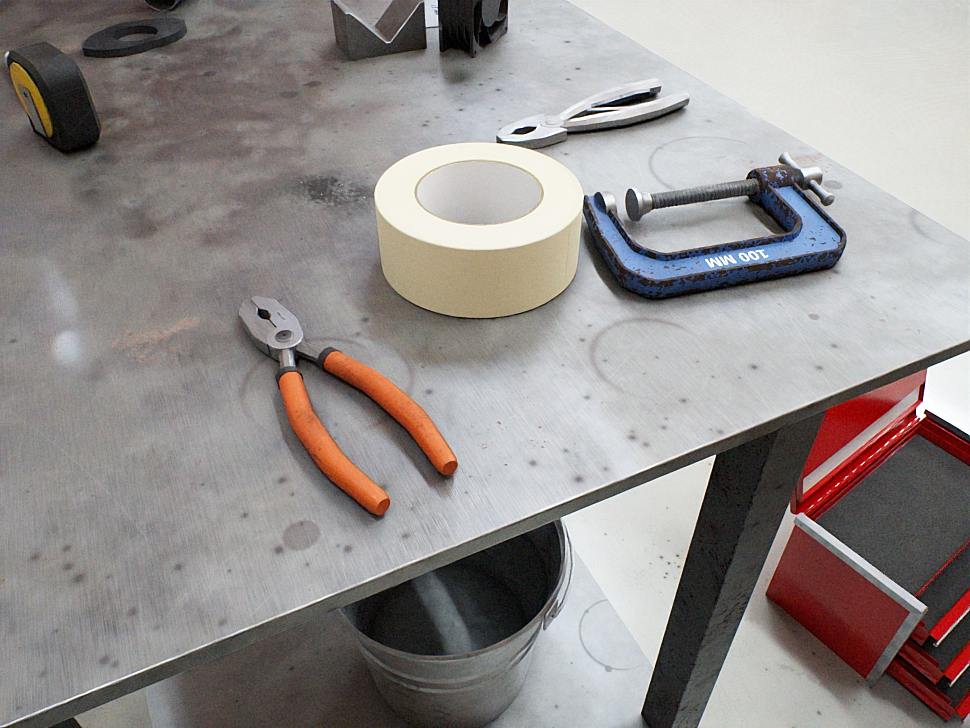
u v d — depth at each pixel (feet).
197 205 1.886
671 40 10.300
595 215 1.742
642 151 2.090
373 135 2.156
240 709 3.309
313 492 1.248
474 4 2.463
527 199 1.711
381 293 1.631
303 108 2.281
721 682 3.926
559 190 1.620
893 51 10.033
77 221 1.833
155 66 2.506
